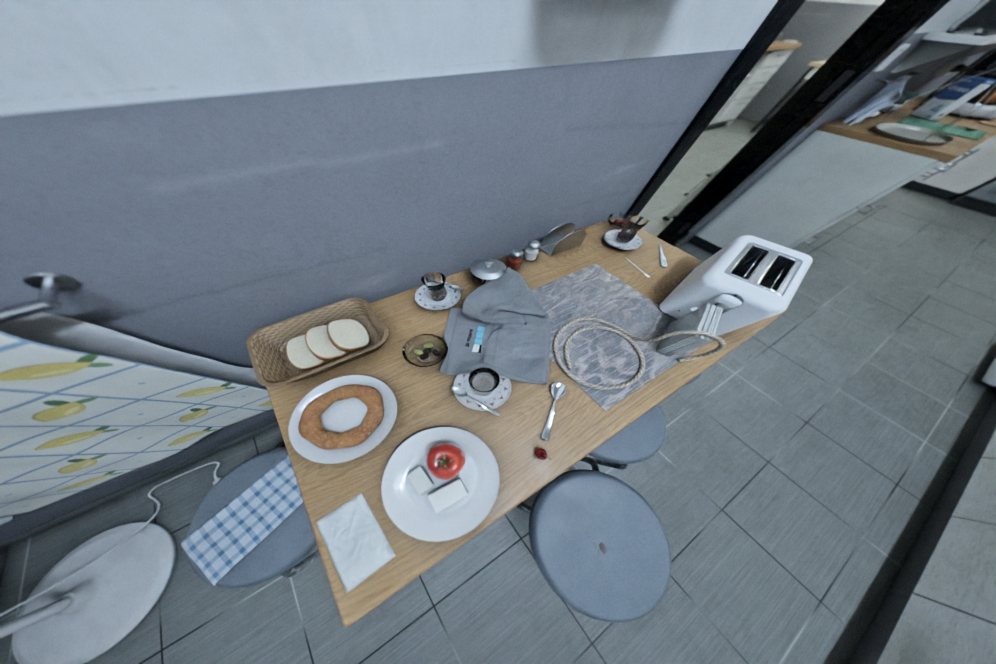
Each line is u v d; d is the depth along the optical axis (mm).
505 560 870
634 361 571
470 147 448
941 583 767
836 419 1187
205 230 360
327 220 434
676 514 958
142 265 359
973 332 1516
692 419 1168
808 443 1121
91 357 361
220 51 242
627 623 793
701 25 464
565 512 617
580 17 361
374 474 431
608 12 373
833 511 977
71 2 192
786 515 966
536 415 496
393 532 387
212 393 566
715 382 1280
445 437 457
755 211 1564
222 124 282
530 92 417
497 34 332
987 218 2299
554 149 544
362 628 772
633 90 513
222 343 556
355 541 380
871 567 885
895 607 811
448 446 417
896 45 870
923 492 1023
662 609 812
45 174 253
